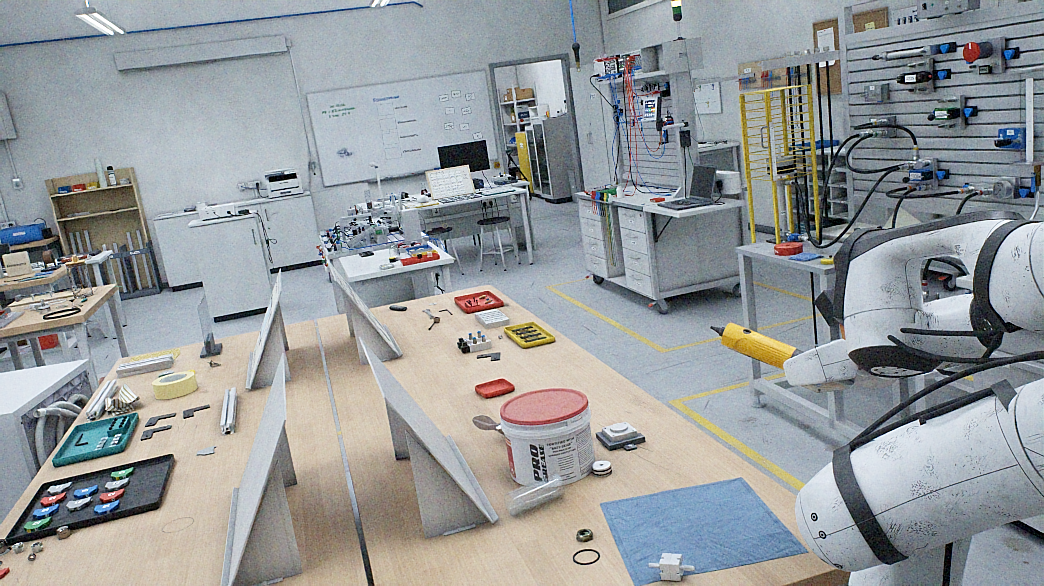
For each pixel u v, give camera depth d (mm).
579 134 11345
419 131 10837
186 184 10185
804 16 7124
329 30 10333
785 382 4119
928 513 792
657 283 5882
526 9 10966
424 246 5259
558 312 6454
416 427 1536
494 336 2818
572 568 1374
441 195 8547
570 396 1755
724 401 4240
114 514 1813
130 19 9711
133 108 9880
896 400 3510
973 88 3242
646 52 5975
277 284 2832
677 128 5808
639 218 5875
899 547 812
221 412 2438
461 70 10869
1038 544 2710
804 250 3699
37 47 9503
